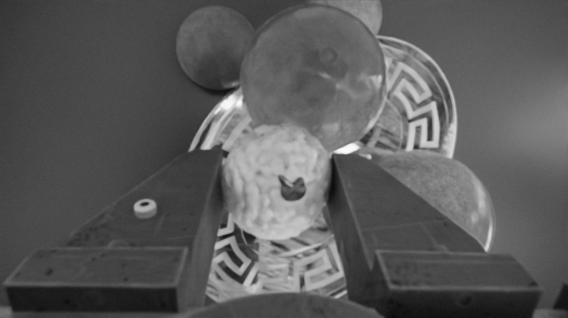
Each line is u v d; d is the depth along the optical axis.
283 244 0.253
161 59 0.415
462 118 0.461
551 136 0.477
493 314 0.087
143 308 0.082
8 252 0.406
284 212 0.136
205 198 0.124
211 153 0.154
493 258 0.094
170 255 0.089
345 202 0.131
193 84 0.420
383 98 0.196
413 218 0.120
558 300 0.098
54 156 0.407
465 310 0.086
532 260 0.483
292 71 0.175
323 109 0.178
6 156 0.401
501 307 0.086
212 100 0.424
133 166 0.417
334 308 0.066
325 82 0.174
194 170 0.141
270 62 0.179
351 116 0.184
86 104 0.408
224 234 0.247
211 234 0.131
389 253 0.093
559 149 0.479
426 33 0.450
